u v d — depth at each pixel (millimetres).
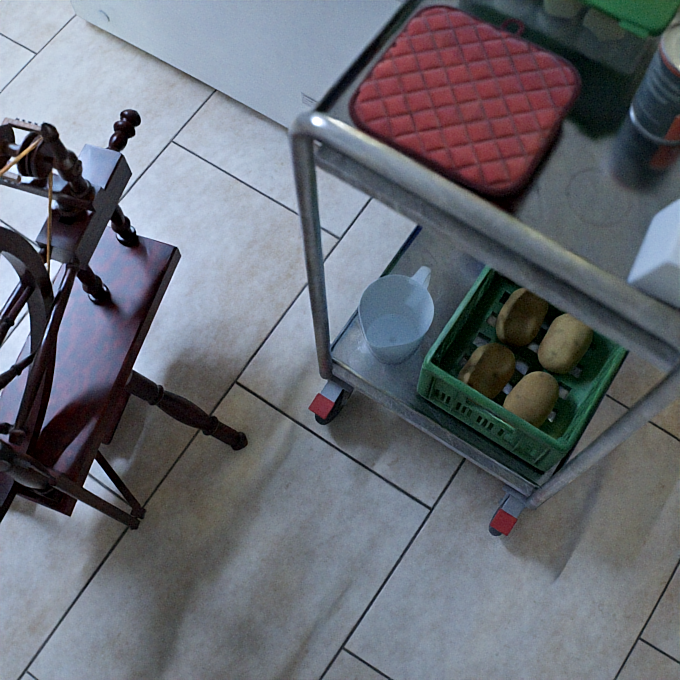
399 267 1559
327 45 1479
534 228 803
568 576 1557
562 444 1269
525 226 725
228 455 1645
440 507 1606
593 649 1509
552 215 808
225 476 1630
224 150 1883
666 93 774
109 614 1539
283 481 1626
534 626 1526
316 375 1699
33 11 2043
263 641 1522
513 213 809
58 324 1208
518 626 1527
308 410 1674
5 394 1376
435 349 1324
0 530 1593
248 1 1501
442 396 1462
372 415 1670
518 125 788
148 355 1717
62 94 1947
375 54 876
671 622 1522
